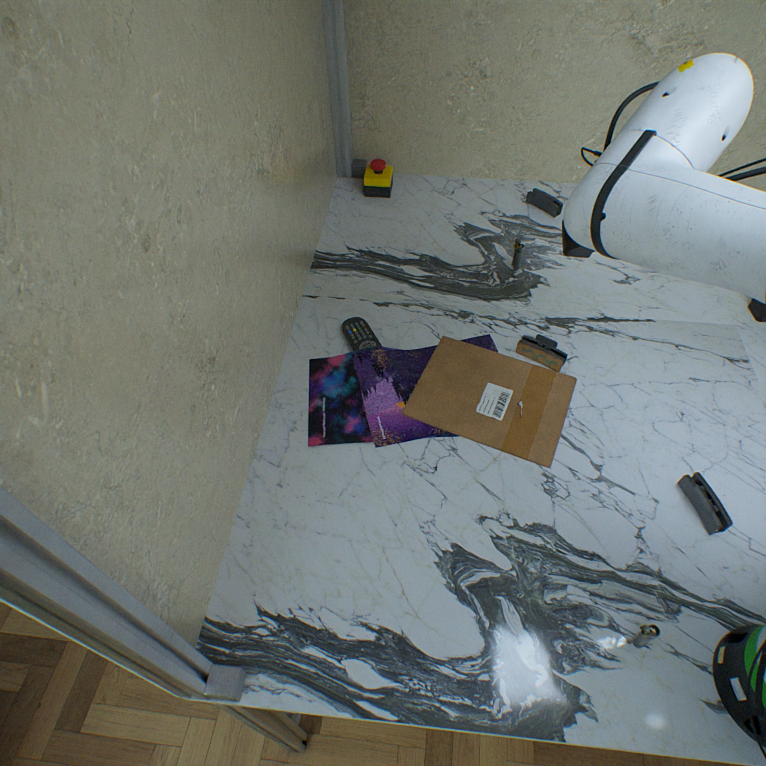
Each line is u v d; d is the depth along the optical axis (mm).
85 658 1560
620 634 774
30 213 395
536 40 1229
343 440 970
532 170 1471
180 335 644
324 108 1282
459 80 1311
